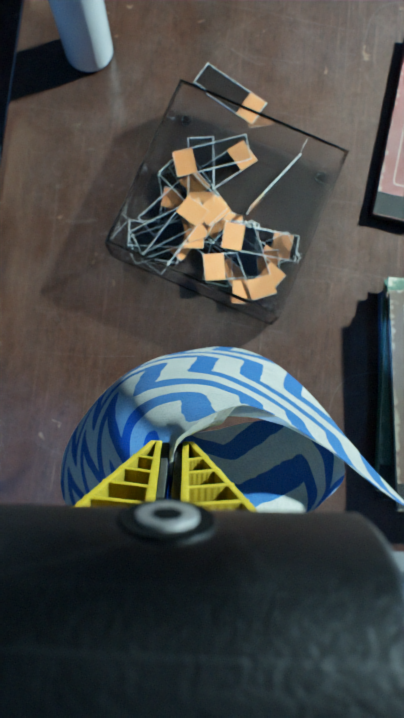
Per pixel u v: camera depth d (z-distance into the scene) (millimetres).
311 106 645
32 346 604
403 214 622
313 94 647
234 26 652
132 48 644
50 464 592
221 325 614
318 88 648
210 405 201
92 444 310
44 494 588
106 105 635
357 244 630
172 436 163
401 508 563
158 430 185
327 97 647
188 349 610
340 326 620
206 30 650
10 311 607
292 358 614
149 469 147
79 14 543
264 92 645
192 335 612
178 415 187
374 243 631
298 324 618
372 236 632
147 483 137
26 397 598
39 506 55
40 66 637
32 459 592
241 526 51
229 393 238
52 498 588
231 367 313
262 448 253
